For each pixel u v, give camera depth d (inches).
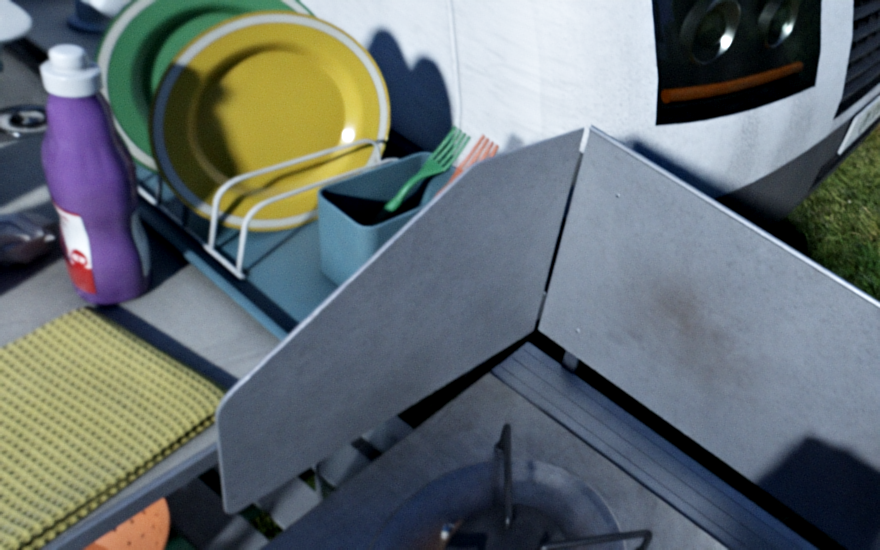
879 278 93.32
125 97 24.22
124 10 23.57
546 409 28.66
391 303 21.24
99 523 17.91
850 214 103.83
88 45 32.01
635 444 28.82
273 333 23.18
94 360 20.55
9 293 21.72
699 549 23.01
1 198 24.24
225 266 24.89
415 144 39.86
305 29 26.24
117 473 18.38
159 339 22.22
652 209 24.92
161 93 22.56
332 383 21.05
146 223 24.87
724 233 23.92
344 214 23.84
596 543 20.63
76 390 19.75
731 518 27.65
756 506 28.48
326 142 28.50
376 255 19.58
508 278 26.03
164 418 19.93
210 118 24.50
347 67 28.12
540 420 24.78
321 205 24.23
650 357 27.80
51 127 19.43
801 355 24.42
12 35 25.21
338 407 21.93
